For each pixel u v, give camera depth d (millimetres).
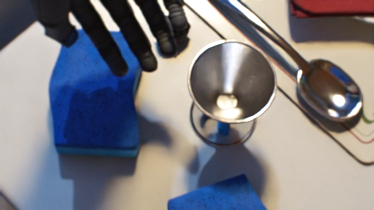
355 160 676
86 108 644
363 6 693
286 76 692
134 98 679
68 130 637
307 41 705
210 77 632
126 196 650
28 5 1512
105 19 702
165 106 679
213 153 668
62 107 643
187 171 661
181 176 659
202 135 670
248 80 635
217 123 655
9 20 1498
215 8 709
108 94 650
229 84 646
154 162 661
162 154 664
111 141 636
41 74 680
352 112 674
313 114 683
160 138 669
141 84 684
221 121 595
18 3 1512
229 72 638
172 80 687
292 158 672
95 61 658
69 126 638
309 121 685
